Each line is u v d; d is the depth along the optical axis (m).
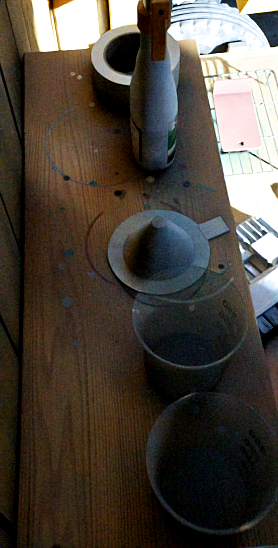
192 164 0.707
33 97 0.775
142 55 0.604
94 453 0.530
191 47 0.815
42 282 0.626
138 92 0.628
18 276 0.620
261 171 1.274
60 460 0.528
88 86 0.783
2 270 0.539
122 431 0.539
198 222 0.661
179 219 0.661
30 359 0.580
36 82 0.789
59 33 1.520
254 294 1.068
